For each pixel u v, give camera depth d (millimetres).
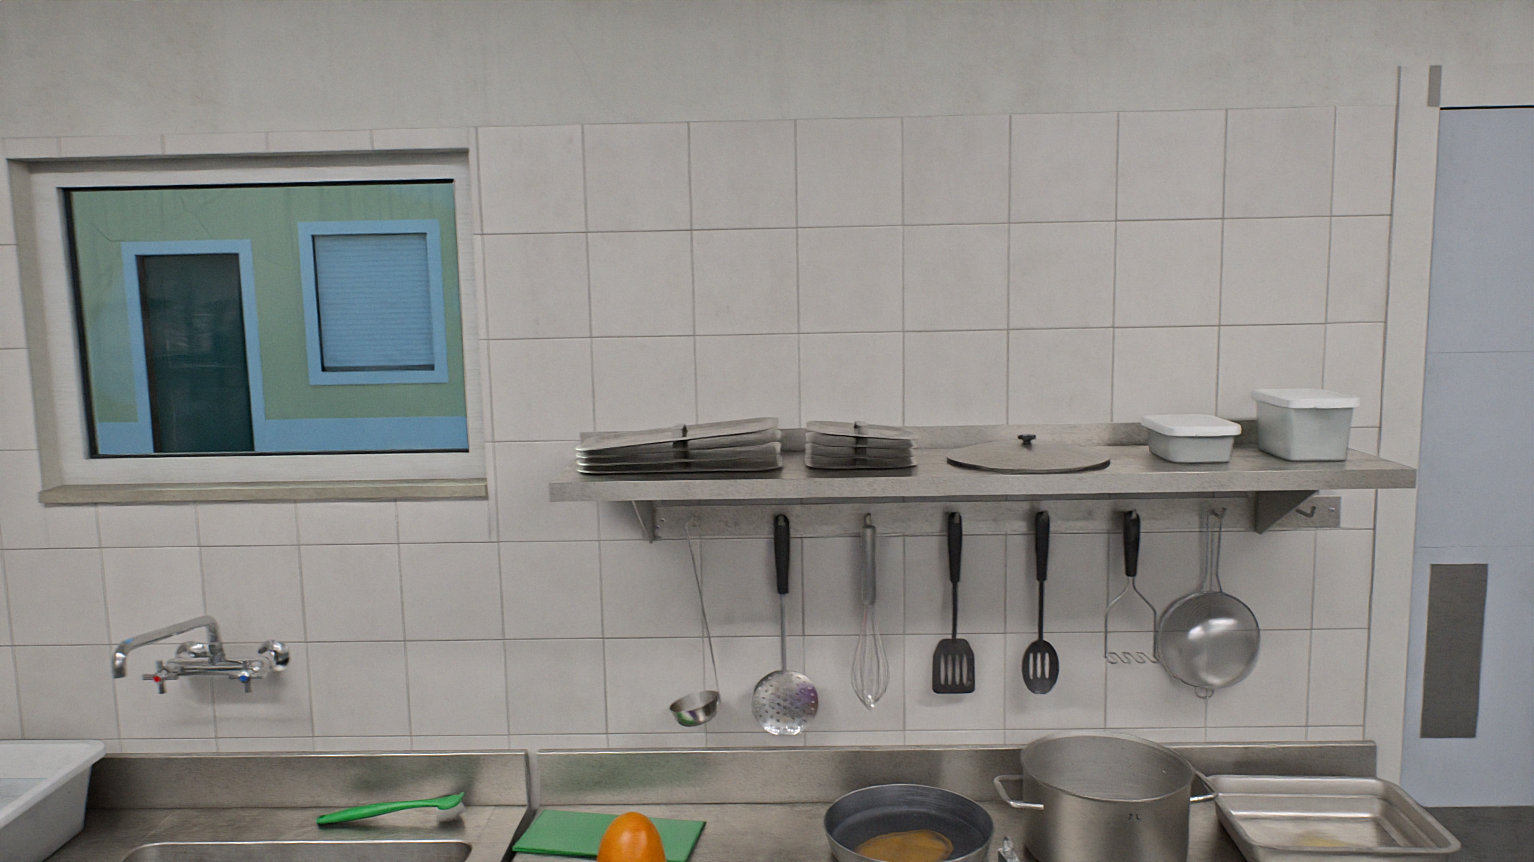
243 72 1937
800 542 2029
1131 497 2005
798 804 2063
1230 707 2053
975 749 2049
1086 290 1957
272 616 2069
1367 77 1899
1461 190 1920
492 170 1951
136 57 1938
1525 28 1883
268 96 1942
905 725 2071
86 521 2052
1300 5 1885
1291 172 1923
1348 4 1883
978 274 1957
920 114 1922
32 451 2036
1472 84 1891
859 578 2035
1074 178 1932
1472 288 1942
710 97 1926
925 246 1953
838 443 1834
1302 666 2040
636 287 1973
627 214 1956
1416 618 2023
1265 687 2047
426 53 1926
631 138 1939
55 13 1930
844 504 2014
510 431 2013
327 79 1936
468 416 2071
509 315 1985
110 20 1930
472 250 2030
